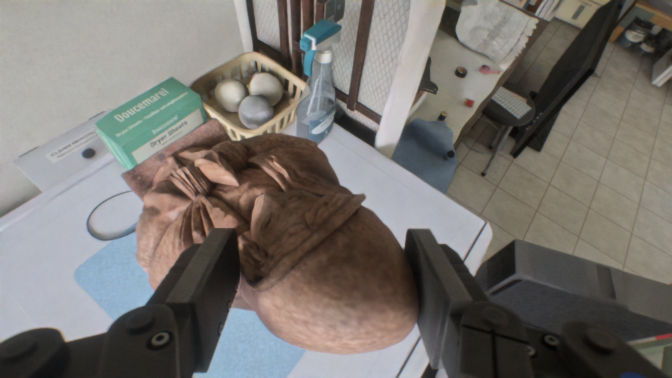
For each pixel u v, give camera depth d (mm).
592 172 2159
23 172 639
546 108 1790
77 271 537
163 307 71
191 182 170
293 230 99
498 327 68
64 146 681
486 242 668
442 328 80
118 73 725
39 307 507
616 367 60
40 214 586
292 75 758
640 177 2188
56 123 681
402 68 592
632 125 2476
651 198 2099
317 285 90
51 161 659
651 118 2548
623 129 2435
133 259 558
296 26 670
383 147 787
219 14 846
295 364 503
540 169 2117
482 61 1373
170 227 164
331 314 88
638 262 1829
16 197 702
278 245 101
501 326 68
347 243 95
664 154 2341
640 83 2792
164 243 160
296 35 687
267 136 199
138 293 530
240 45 965
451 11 1459
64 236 569
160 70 803
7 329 487
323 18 614
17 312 500
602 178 2141
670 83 2849
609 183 2125
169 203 170
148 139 591
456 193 1933
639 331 1255
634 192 2109
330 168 173
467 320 70
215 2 817
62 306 511
